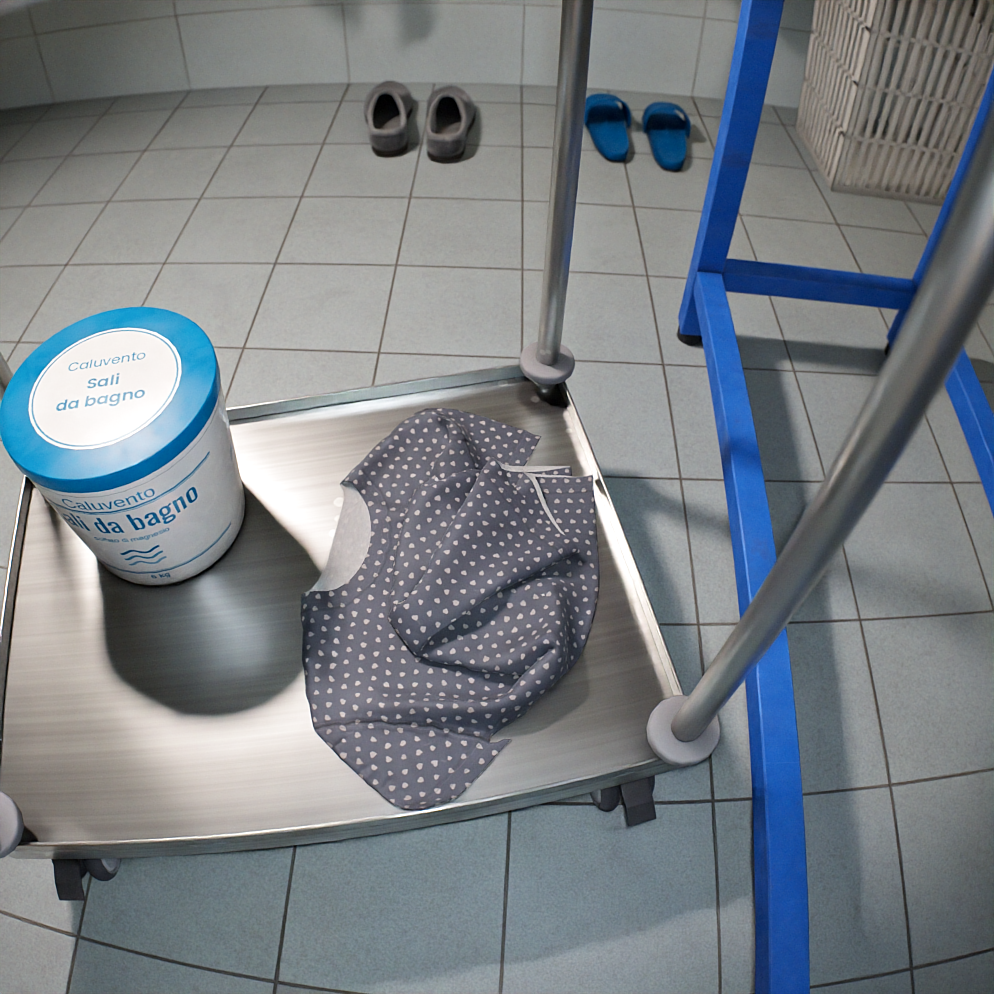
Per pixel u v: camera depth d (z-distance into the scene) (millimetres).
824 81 1375
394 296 1176
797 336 1109
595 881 614
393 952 571
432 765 571
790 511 894
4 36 1615
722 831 638
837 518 317
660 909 590
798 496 908
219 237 1297
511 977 553
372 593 681
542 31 1592
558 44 1612
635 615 663
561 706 606
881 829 618
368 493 756
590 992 540
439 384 849
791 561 355
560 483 760
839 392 1028
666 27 1554
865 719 703
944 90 1446
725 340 903
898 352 256
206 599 677
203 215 1347
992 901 542
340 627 657
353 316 1146
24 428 570
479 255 1243
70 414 580
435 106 1477
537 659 609
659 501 911
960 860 580
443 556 668
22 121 1703
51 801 535
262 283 1205
